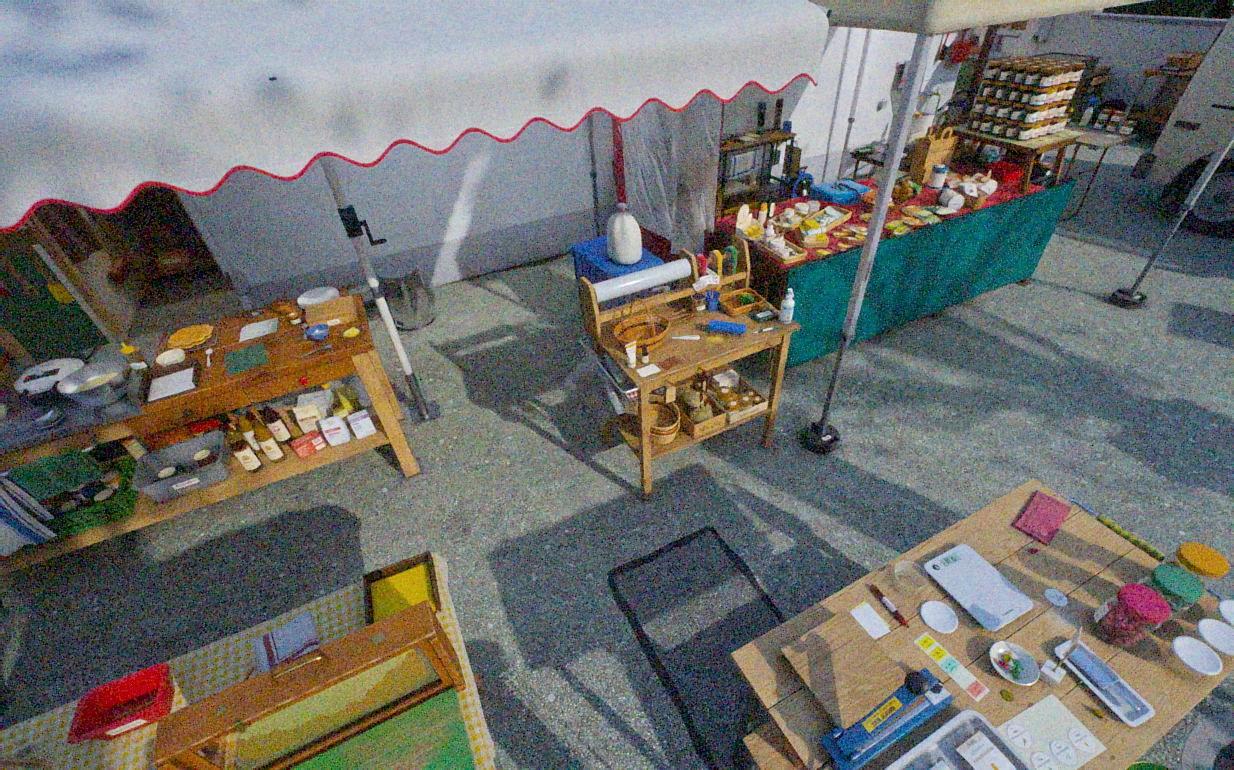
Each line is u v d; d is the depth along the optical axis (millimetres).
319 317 2456
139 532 2744
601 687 2057
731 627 2211
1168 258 4404
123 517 2433
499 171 4369
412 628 1160
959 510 2601
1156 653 1312
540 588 2391
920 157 3693
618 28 1373
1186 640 1278
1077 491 2653
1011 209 3492
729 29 1468
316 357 2312
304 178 3791
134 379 2250
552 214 4783
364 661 1110
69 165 1032
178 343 2374
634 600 2324
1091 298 3997
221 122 1091
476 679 2050
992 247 3643
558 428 3190
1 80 1001
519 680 2092
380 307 2840
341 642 1144
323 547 2617
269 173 1182
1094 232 4836
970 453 2879
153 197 5083
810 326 3213
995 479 2736
